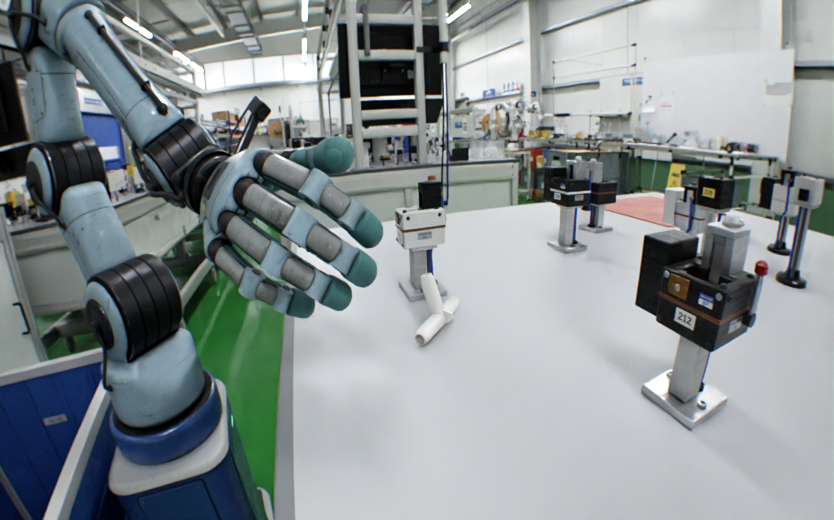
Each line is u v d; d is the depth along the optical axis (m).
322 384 0.257
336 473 0.183
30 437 0.599
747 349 0.249
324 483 0.177
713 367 0.236
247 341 2.112
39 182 0.402
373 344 0.307
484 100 12.139
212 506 0.496
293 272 0.235
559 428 0.205
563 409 0.219
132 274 0.457
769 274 0.383
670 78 4.113
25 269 1.054
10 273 0.863
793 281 0.341
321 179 0.237
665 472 0.163
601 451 0.184
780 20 3.181
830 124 3.156
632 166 4.936
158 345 0.498
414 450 0.198
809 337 0.247
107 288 0.421
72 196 0.430
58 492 0.337
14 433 0.575
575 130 8.121
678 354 0.203
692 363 0.193
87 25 0.346
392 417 0.224
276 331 2.224
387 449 0.199
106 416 0.526
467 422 0.217
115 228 0.477
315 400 0.240
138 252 1.507
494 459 0.188
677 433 0.186
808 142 3.480
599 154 3.897
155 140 0.360
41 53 0.381
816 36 3.072
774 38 3.317
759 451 0.159
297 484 0.176
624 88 6.319
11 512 0.555
